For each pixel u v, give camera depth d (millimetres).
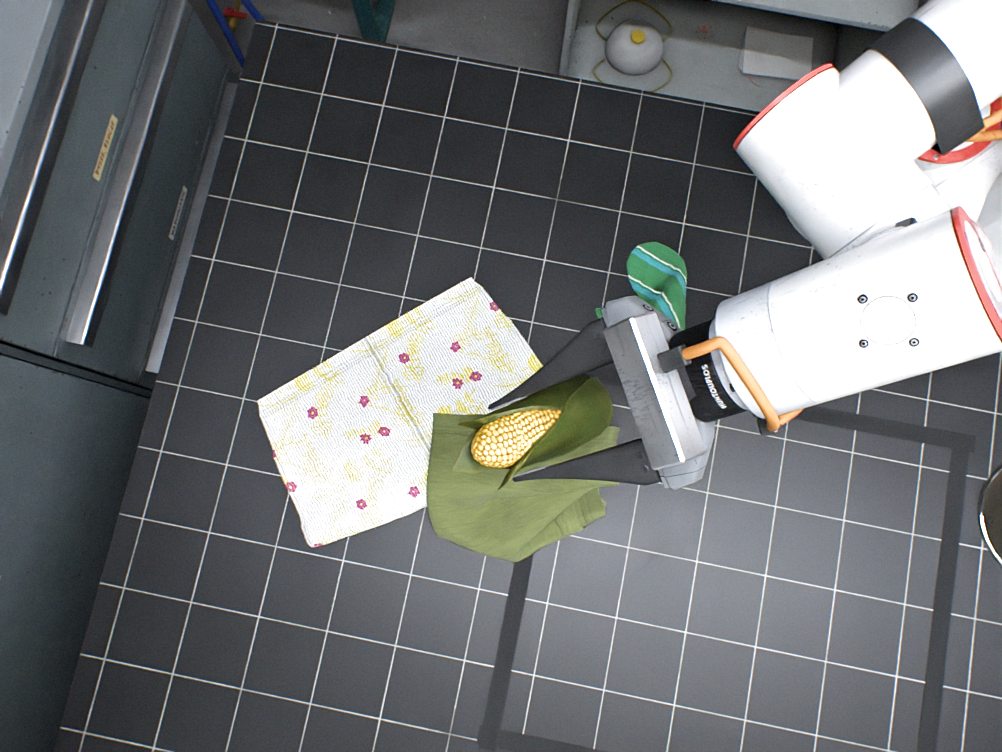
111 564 869
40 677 1125
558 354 563
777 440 889
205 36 1232
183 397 900
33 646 1091
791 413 485
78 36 897
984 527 867
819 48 1717
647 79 1707
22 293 922
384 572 867
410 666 850
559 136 951
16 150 864
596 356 542
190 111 1232
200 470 886
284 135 952
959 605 859
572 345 554
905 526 873
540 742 837
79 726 841
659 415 447
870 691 844
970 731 837
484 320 910
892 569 865
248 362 906
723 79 1706
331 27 1809
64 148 945
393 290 920
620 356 460
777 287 447
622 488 881
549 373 571
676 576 865
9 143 831
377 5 1778
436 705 844
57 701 1186
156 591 864
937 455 886
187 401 899
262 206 937
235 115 957
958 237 380
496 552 850
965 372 901
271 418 892
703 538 872
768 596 861
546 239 929
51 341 996
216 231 932
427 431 883
